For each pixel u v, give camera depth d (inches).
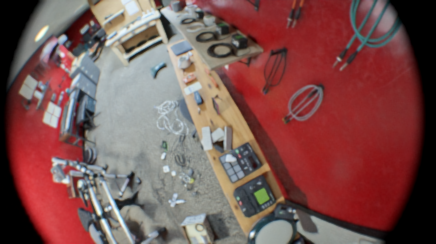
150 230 41.03
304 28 9.55
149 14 71.22
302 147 20.62
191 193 48.87
